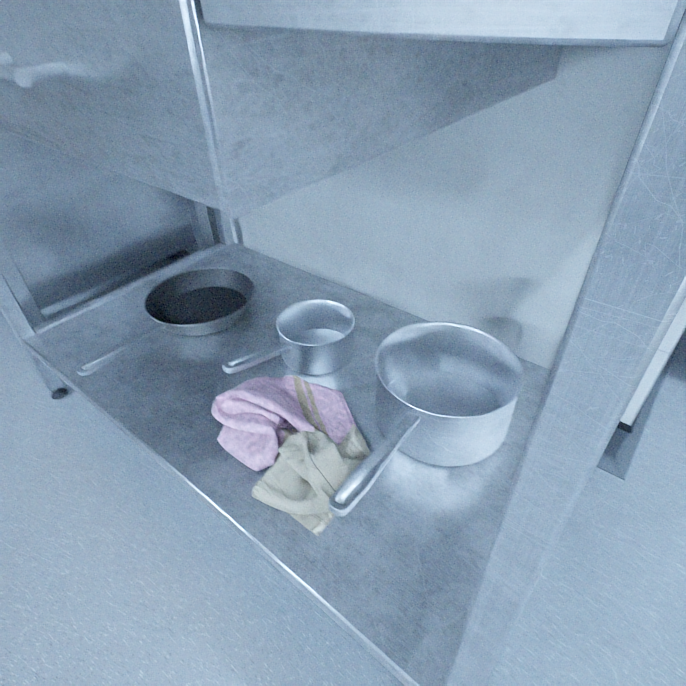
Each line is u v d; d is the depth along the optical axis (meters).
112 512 0.930
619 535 0.869
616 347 0.183
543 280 0.891
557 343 0.939
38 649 0.746
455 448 0.723
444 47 0.425
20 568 0.848
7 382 1.244
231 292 1.191
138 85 0.300
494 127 0.810
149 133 0.319
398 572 0.625
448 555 0.641
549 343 0.950
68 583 0.824
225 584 0.813
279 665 0.717
